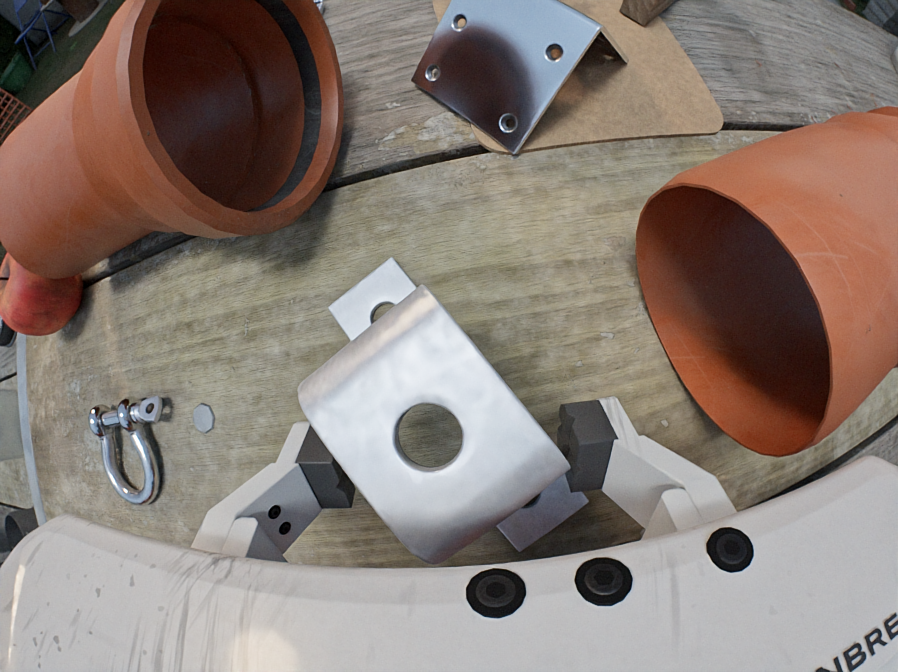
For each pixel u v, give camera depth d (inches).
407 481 3.03
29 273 5.65
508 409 3.05
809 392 4.59
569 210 7.11
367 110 7.82
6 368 13.70
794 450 3.44
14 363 13.63
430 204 7.35
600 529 6.23
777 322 6.01
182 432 7.13
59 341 7.88
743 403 5.38
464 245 7.17
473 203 7.28
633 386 6.56
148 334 7.54
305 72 6.61
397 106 7.77
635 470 2.90
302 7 5.31
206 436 7.07
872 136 2.76
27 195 4.02
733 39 7.53
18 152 3.68
